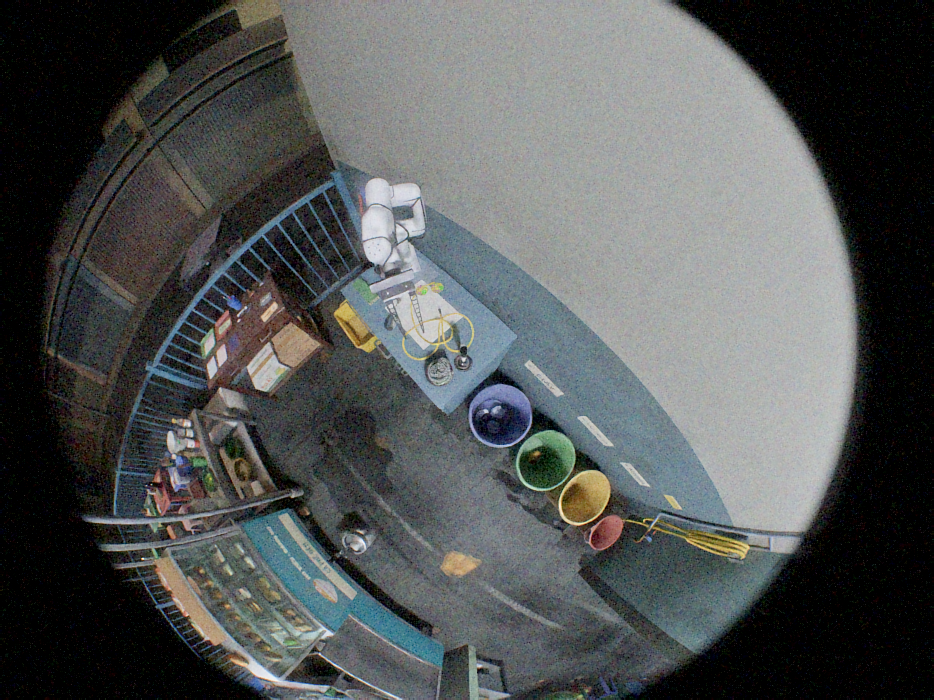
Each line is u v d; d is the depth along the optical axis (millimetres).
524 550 1222
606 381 677
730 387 250
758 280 128
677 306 318
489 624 893
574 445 1339
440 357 943
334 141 924
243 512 1281
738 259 152
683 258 255
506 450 1551
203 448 874
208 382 1011
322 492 1443
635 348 489
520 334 979
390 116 525
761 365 160
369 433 1633
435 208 794
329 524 1333
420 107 429
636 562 719
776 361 121
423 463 1542
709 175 125
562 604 914
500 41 163
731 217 130
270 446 1576
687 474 475
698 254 222
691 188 166
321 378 1808
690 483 469
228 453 1300
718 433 309
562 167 337
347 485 1475
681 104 80
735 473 247
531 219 508
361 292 1027
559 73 174
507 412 1651
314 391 1766
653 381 485
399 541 1297
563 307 641
